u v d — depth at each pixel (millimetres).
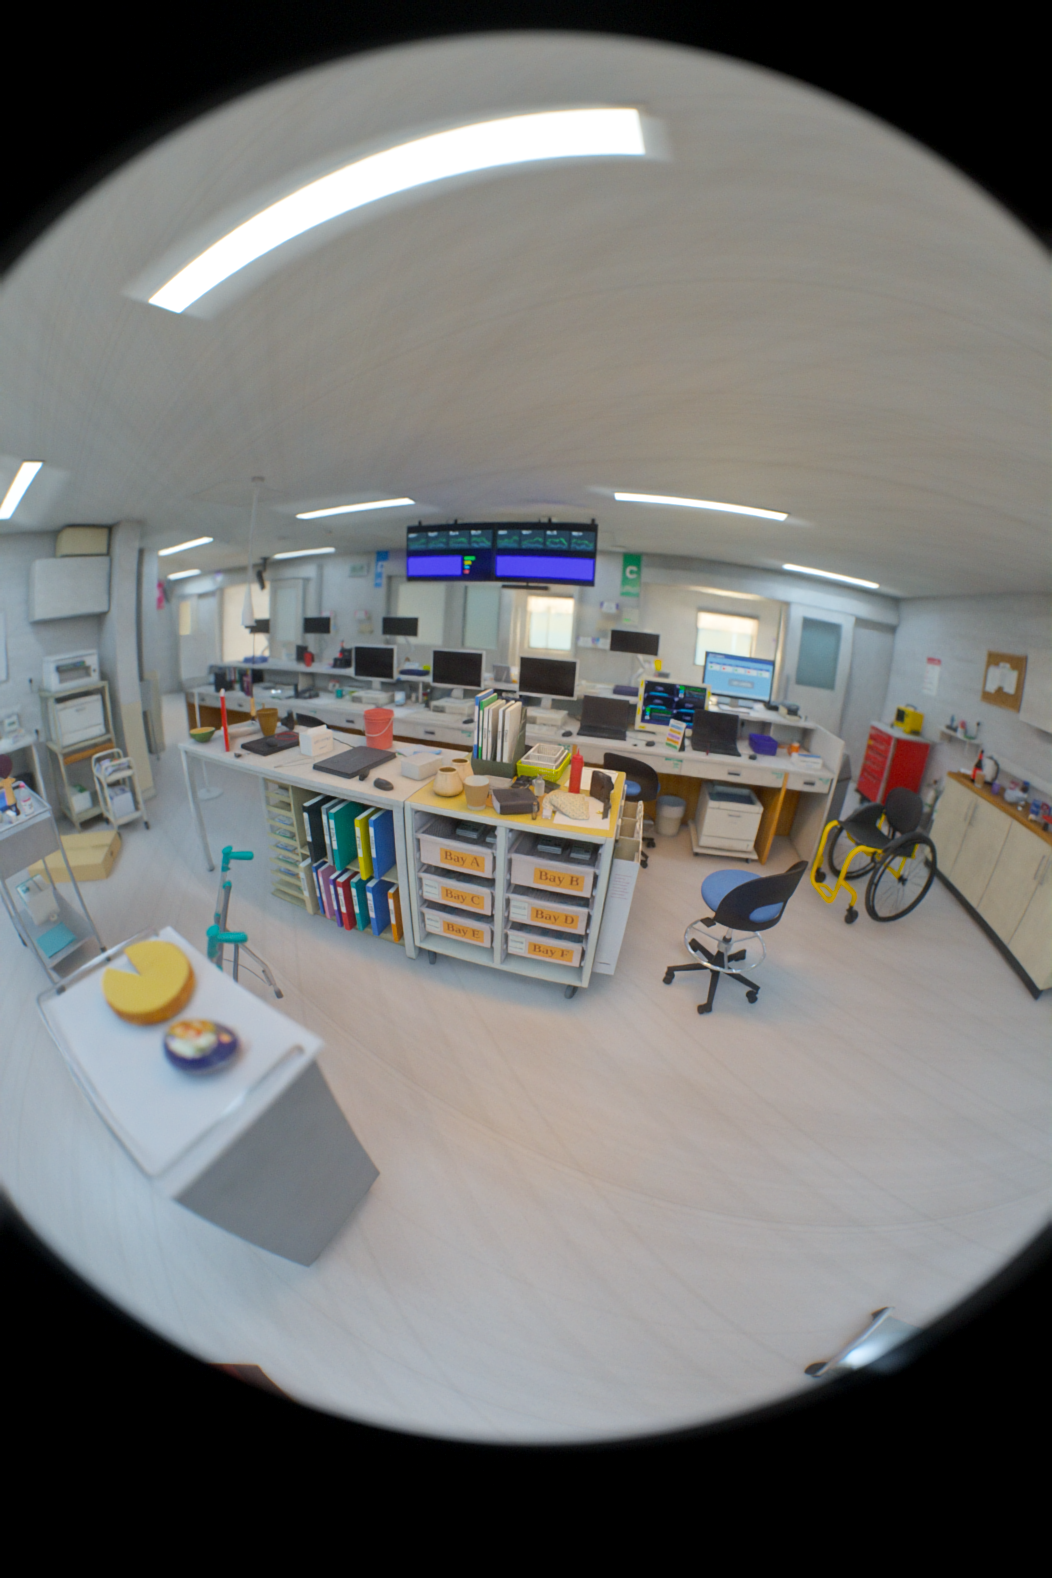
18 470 729
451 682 3731
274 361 963
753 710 3574
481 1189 881
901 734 3585
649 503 2916
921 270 244
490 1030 1602
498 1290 500
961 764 2972
